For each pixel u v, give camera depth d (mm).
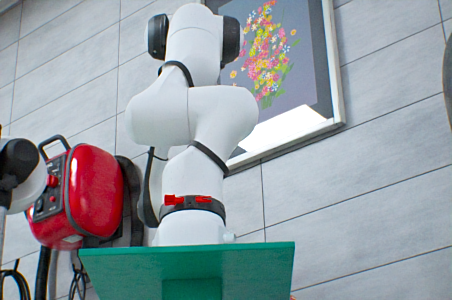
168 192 1562
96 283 1478
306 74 2495
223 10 2835
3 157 2276
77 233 2660
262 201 2439
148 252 1366
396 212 2144
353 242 2193
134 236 2669
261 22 2697
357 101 2350
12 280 3058
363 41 2413
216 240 1422
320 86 2443
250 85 2627
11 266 3092
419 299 2018
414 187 2136
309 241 2283
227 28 1903
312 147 2393
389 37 2358
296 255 2294
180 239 1415
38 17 3597
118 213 2726
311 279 2235
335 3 2534
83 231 2642
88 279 2791
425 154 2150
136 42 3094
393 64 2316
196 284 1464
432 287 2008
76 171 2668
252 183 2489
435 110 2178
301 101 2469
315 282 2224
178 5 3015
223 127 1609
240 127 1626
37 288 2841
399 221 2129
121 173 2805
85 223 2629
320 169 2347
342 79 2412
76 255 2880
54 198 2664
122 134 2956
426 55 2257
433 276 2017
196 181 1552
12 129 3415
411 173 2157
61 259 2924
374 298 2096
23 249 3082
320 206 2302
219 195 1572
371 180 2226
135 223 2691
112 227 2697
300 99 2475
